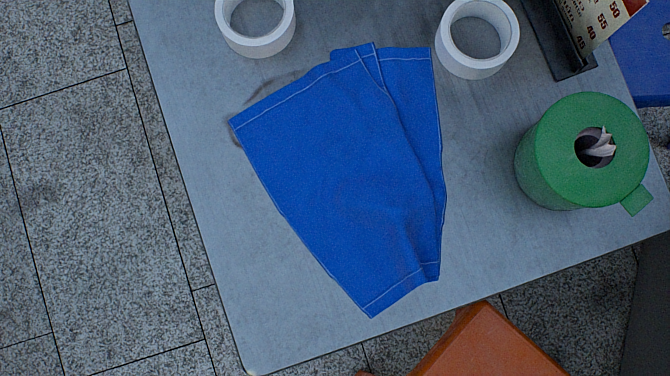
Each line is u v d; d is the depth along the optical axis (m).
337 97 0.837
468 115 0.855
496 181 0.844
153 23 0.872
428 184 0.821
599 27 0.758
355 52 0.855
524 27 0.871
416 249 0.819
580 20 0.796
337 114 0.843
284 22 0.821
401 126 0.826
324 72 0.841
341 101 0.836
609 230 0.836
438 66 0.864
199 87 0.860
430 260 0.818
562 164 0.726
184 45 0.868
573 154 0.726
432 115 0.852
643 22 1.104
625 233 0.835
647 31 1.101
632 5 0.676
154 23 0.872
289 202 0.836
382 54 0.859
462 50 0.867
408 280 0.793
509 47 0.816
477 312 1.040
